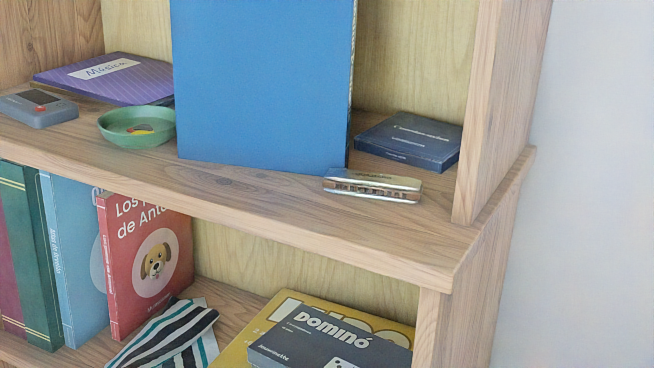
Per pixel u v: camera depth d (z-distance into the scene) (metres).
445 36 0.881
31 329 1.041
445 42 0.884
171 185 0.746
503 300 1.009
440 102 0.917
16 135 0.849
